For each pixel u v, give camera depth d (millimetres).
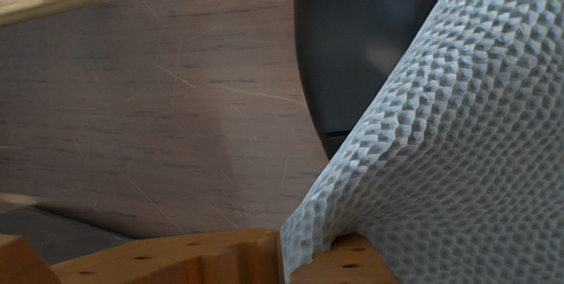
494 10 182
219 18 409
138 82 450
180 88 433
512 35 179
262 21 393
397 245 190
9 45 512
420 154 180
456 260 192
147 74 445
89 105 478
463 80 178
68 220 503
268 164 406
